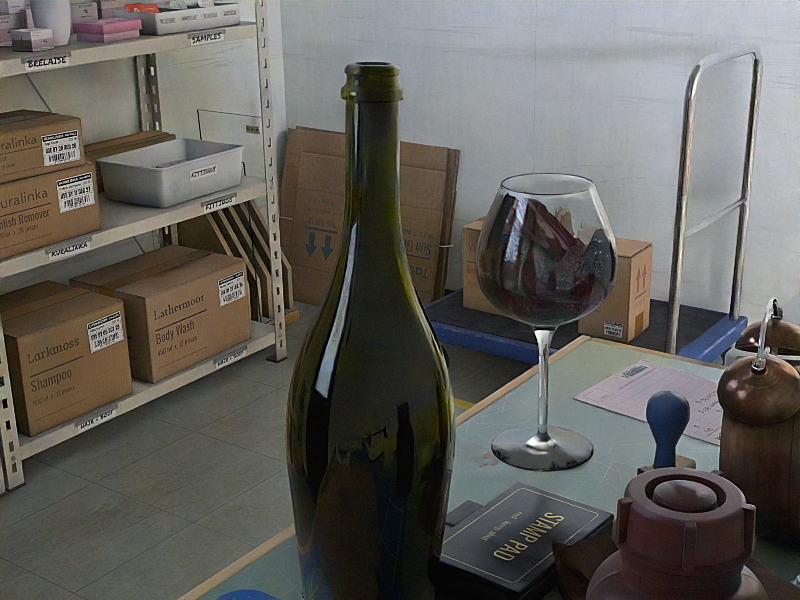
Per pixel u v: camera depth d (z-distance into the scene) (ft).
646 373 3.266
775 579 2.160
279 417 9.241
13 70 7.588
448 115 10.915
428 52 10.851
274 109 11.948
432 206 10.857
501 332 9.373
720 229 9.643
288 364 10.283
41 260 8.038
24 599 6.905
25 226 7.938
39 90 9.573
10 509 7.932
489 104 10.618
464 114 10.808
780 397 2.189
